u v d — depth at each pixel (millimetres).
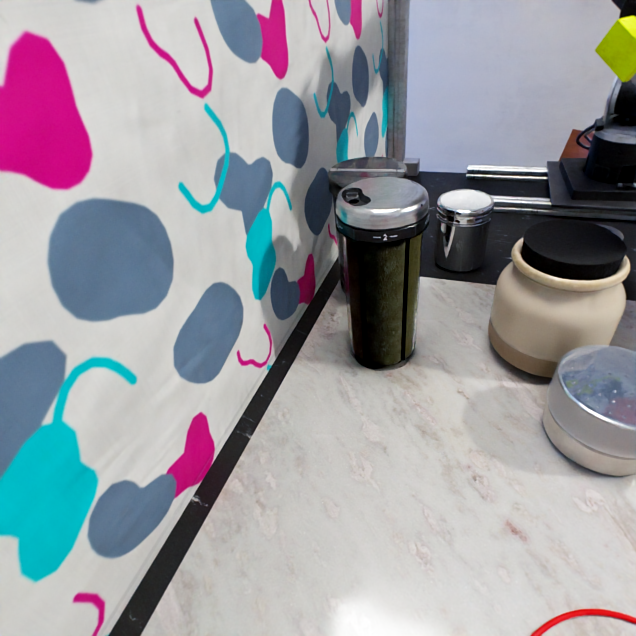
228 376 380
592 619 264
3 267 185
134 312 262
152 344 281
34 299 200
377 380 434
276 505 339
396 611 276
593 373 337
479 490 335
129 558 289
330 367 454
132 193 247
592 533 303
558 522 311
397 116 799
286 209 444
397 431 384
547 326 371
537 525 311
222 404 377
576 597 274
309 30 435
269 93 378
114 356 252
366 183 376
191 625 280
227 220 344
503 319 406
